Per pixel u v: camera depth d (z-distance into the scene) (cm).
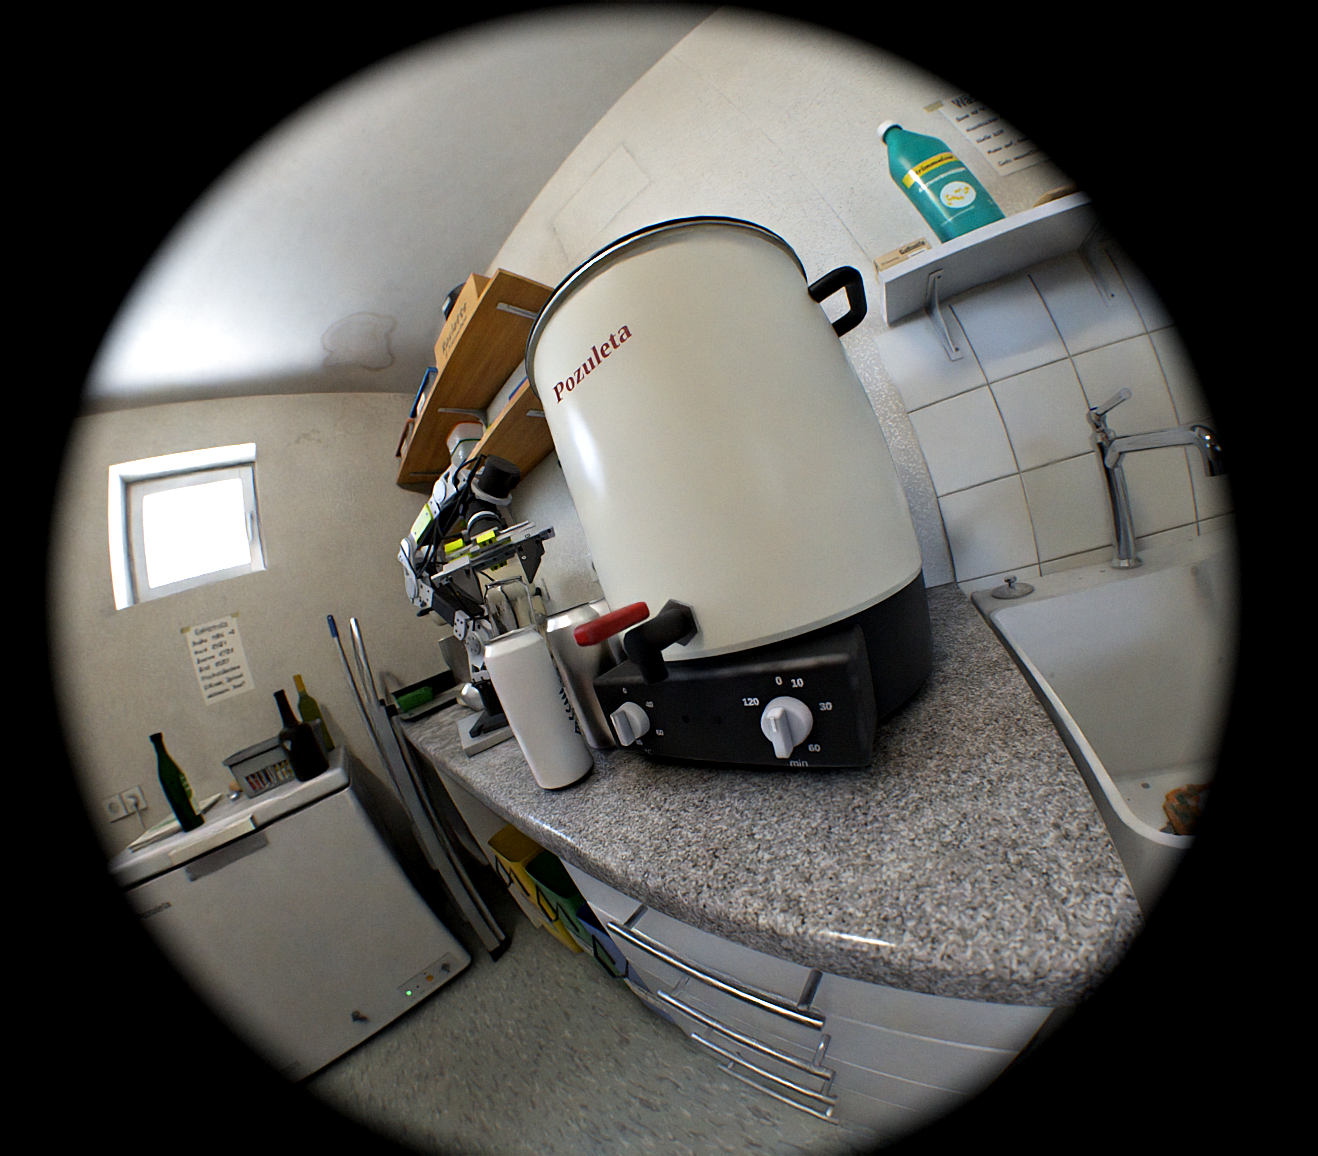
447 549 47.5
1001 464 36.3
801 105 28.0
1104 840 5.9
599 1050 45.1
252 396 87.7
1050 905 5.6
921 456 44.9
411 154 42.8
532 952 79.0
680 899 15.4
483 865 128.9
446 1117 25.5
